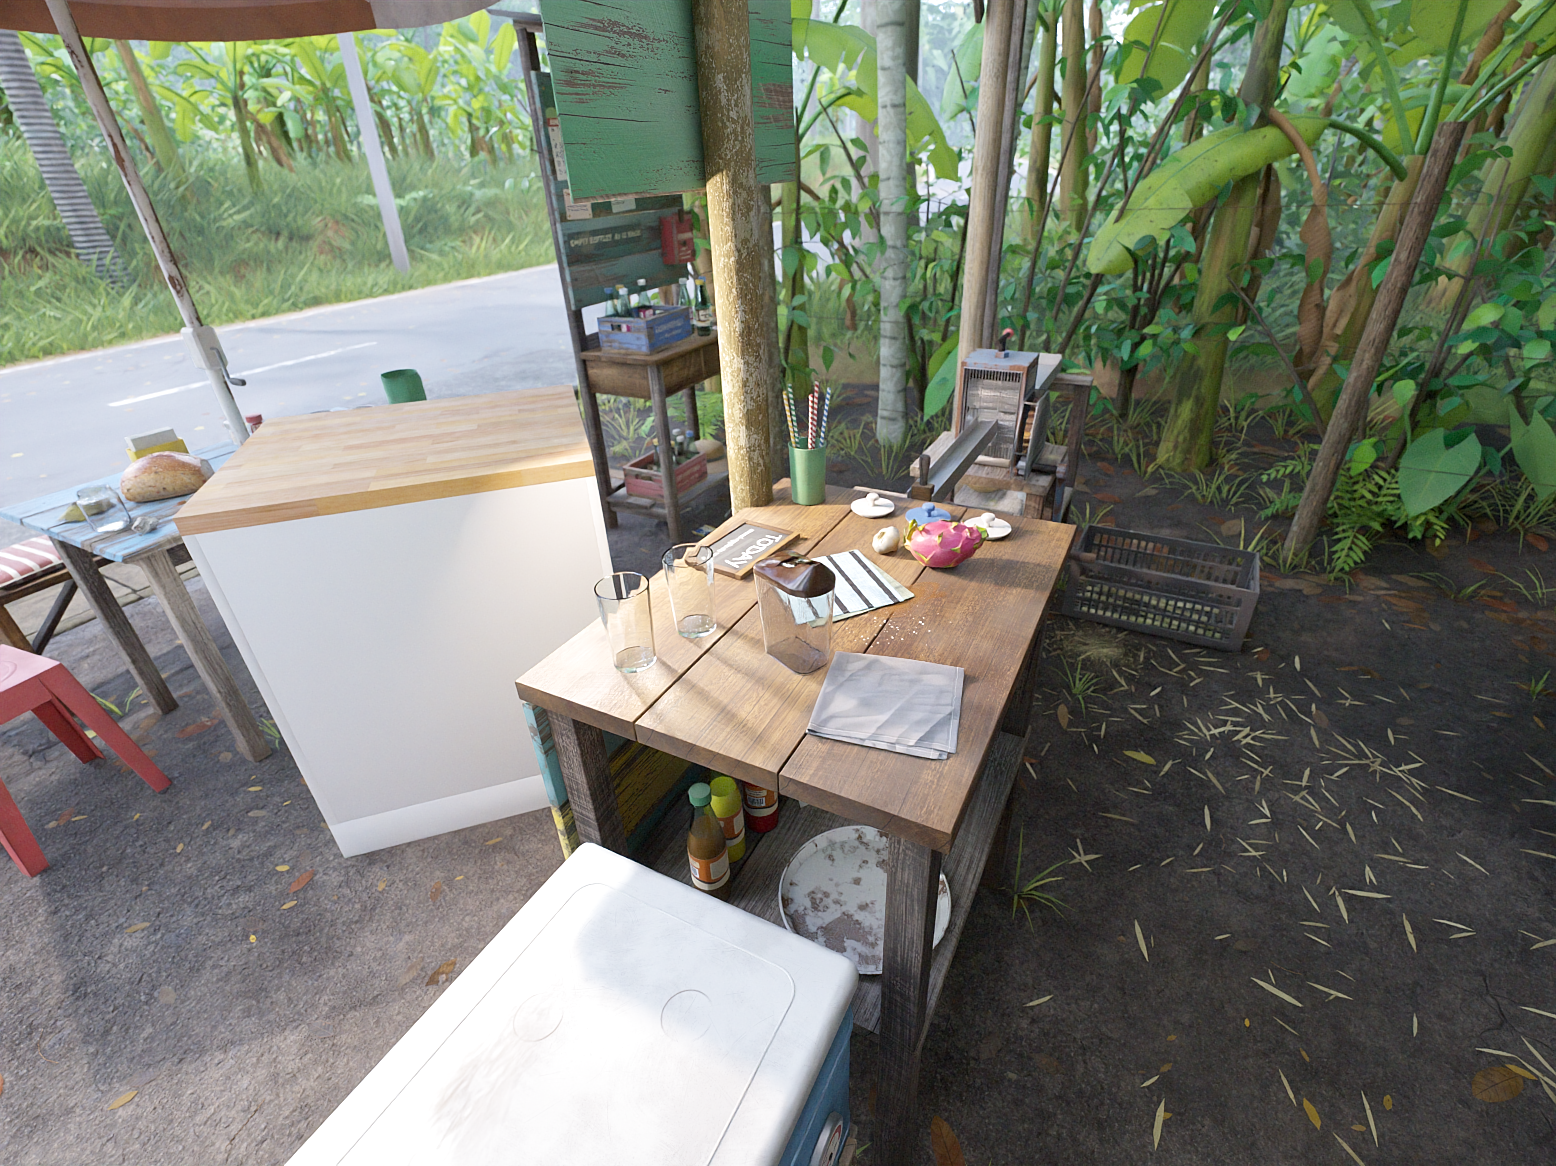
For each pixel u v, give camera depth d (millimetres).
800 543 1241
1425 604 2636
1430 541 2937
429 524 1505
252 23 2431
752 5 1166
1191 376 3382
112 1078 1399
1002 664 932
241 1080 1388
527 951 836
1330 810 1850
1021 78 3461
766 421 1313
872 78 3386
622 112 969
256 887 1763
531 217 13485
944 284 5026
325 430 1783
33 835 1928
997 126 2228
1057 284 4505
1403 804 1858
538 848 1834
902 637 992
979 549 1200
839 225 3854
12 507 1982
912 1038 931
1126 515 3307
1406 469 2752
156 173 10073
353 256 11167
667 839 1262
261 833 1907
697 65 1053
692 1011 771
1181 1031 1405
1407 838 1769
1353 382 2581
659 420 2984
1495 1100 1285
